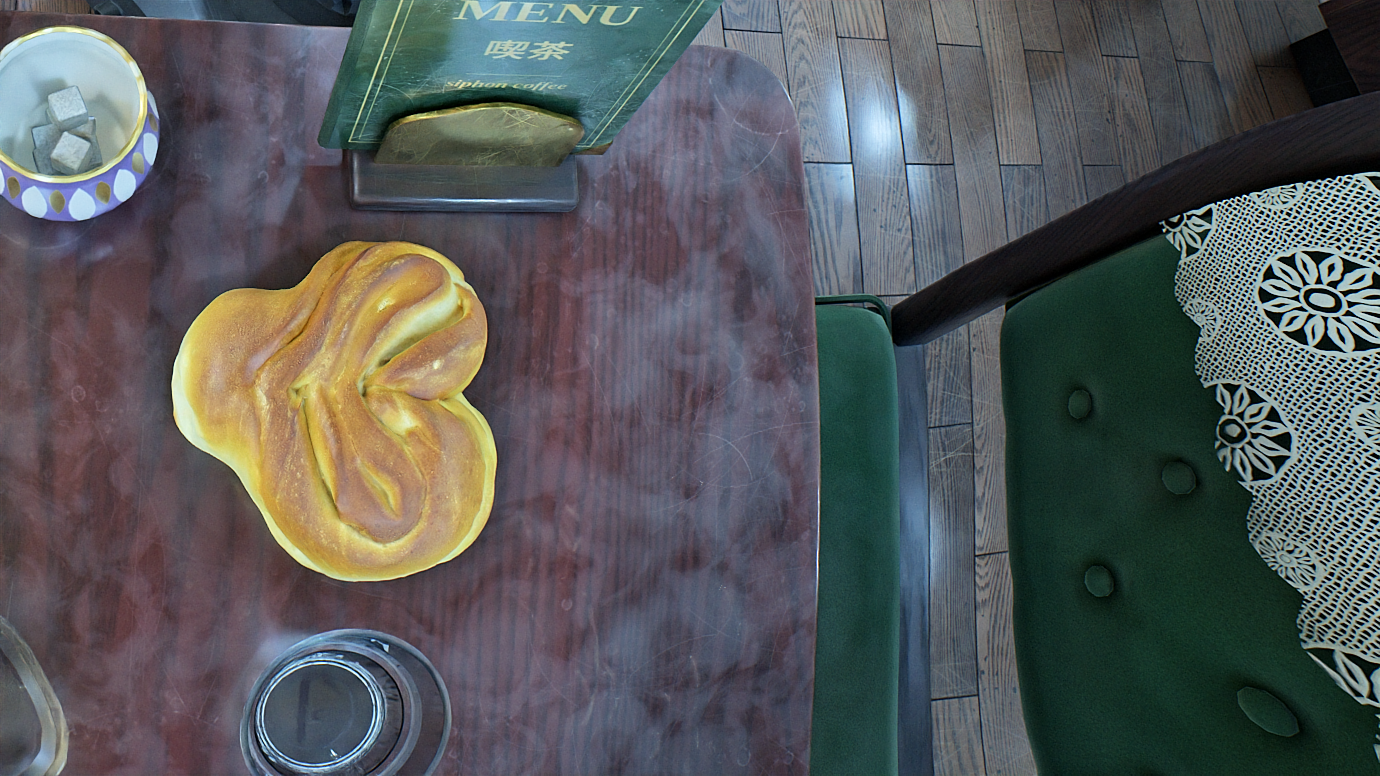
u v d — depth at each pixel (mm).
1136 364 592
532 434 576
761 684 514
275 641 538
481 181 615
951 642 1058
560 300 604
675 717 511
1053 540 624
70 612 545
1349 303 494
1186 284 560
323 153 637
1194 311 554
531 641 533
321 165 635
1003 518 1112
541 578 546
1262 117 1305
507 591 544
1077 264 686
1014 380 697
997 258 754
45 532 561
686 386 583
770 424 572
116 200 588
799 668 516
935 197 1278
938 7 1379
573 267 611
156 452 577
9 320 603
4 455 576
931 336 848
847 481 769
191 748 517
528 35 507
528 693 522
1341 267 493
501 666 529
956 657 1051
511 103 556
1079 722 579
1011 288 737
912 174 1290
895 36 1364
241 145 639
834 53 1356
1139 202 627
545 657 529
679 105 646
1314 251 509
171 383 590
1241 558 515
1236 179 561
